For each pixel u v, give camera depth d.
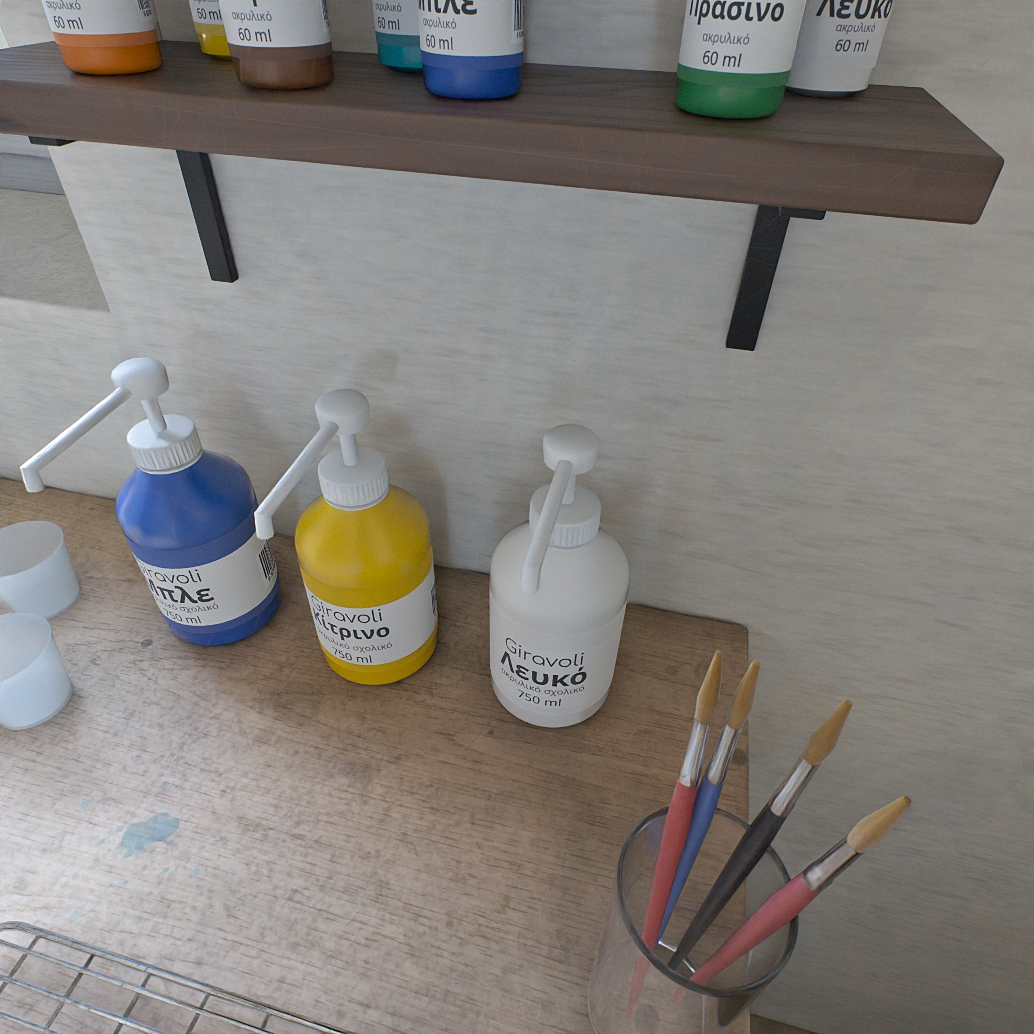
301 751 0.445
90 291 0.528
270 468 0.560
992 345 0.363
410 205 0.393
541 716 0.449
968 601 0.471
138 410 0.556
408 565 0.423
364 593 0.418
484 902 0.378
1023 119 0.301
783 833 0.714
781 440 0.429
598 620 0.393
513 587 0.393
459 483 0.519
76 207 0.450
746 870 0.259
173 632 0.507
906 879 0.711
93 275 0.551
